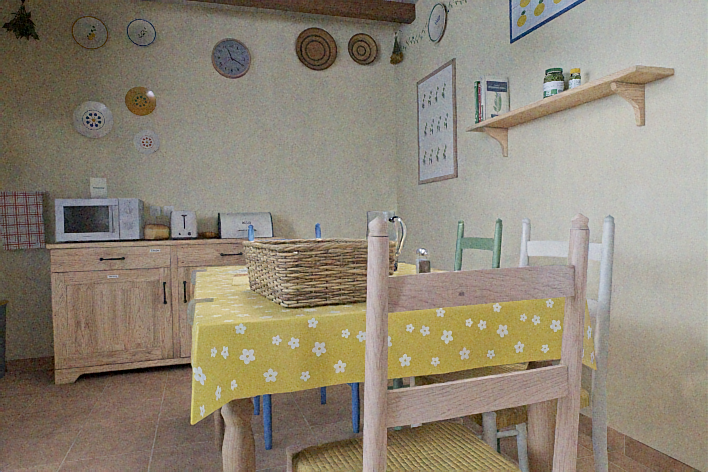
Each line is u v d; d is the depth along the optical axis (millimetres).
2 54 3251
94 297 3055
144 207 3523
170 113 3563
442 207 3339
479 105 2581
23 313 3314
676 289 1721
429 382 1493
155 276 3156
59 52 3348
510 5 2542
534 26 2370
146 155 3521
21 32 3219
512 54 2561
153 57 3523
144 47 3504
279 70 3788
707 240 1611
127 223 3105
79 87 3388
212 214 3662
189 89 3598
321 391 2563
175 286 3193
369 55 3983
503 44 2632
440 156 3318
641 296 1858
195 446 2114
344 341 945
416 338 984
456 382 716
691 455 1687
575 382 796
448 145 3209
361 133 3992
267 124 3769
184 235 3287
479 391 726
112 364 3093
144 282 3144
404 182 3933
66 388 2929
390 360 968
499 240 1885
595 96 1983
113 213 3062
